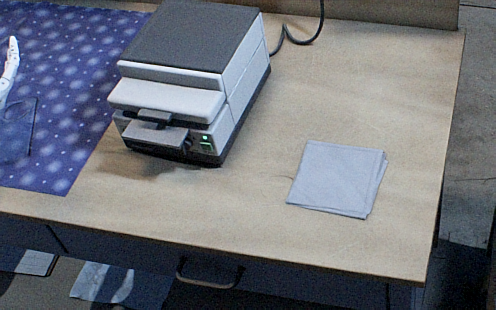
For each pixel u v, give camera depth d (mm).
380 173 1115
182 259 1110
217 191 1098
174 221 1058
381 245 1023
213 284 1077
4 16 1452
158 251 1120
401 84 1265
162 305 1620
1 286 1656
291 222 1054
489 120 2308
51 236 1164
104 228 1050
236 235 1038
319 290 1114
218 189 1101
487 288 1851
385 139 1171
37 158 1152
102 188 1106
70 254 1216
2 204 1085
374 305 1119
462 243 1970
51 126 1207
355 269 995
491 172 2151
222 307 1617
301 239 1032
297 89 1261
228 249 1021
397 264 1000
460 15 2714
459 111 2339
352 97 1243
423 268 994
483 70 2483
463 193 2095
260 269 1096
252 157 1147
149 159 1148
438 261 1930
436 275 1898
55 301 1627
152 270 1194
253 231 1043
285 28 1349
